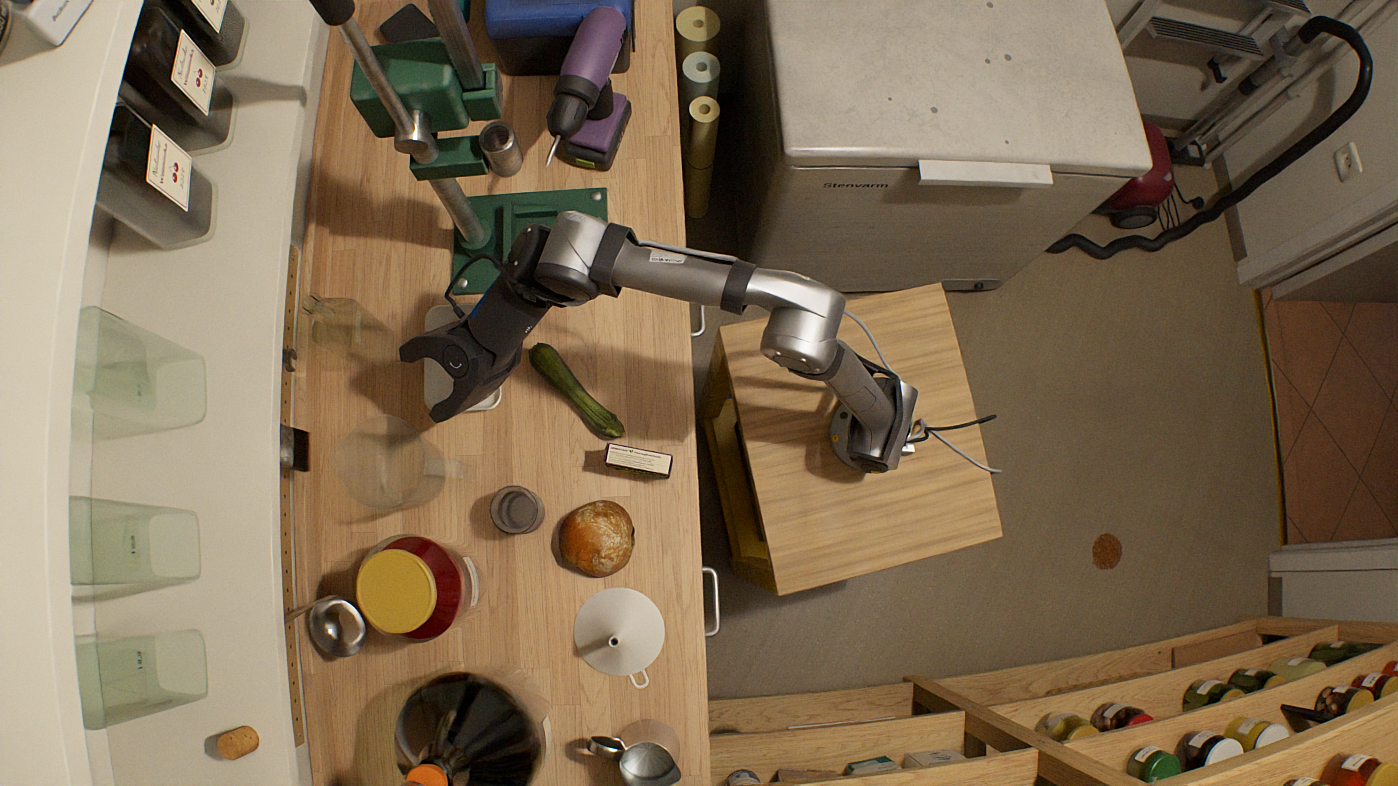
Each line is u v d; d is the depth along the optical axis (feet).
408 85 2.378
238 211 2.226
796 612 6.573
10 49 1.041
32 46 1.039
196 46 1.965
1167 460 6.759
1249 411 6.831
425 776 2.574
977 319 6.967
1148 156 4.267
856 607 6.577
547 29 3.739
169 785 1.947
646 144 4.140
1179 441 6.787
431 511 3.843
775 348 2.566
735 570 6.158
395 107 2.301
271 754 1.974
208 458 2.108
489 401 3.912
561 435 3.902
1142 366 6.902
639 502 3.852
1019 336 6.943
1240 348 6.934
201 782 1.953
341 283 4.026
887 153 4.258
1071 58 4.366
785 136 4.269
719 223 7.099
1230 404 6.843
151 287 2.191
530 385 3.940
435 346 3.107
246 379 2.144
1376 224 5.024
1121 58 4.379
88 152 1.015
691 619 3.765
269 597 2.047
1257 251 6.716
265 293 2.184
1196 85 6.452
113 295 2.188
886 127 4.268
